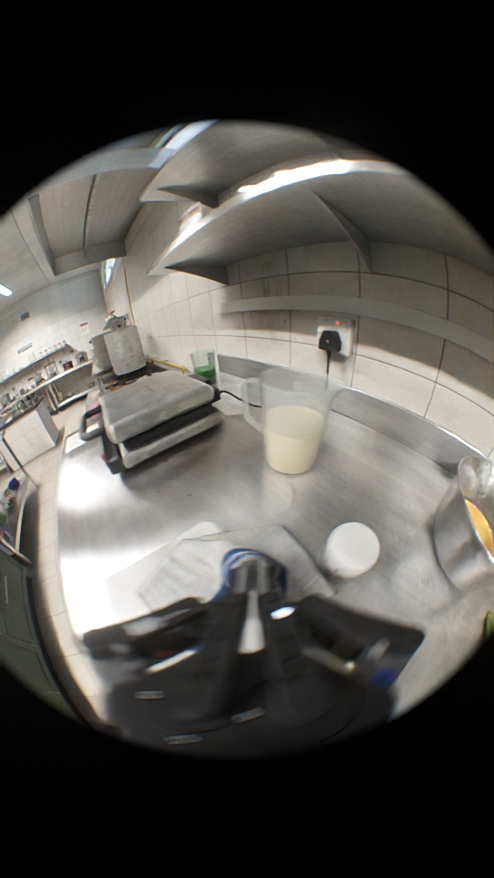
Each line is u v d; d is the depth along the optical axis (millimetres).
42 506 1256
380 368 341
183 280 738
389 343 296
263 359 629
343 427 418
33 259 858
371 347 336
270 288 455
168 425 389
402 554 172
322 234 215
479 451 176
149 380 483
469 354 150
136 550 231
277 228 217
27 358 2524
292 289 407
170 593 168
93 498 312
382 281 230
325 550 173
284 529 230
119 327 1263
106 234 775
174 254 322
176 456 393
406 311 218
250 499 293
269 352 593
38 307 2151
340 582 162
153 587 169
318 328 390
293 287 402
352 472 308
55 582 722
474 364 148
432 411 272
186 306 832
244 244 311
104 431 331
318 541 223
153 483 337
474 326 112
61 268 814
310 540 226
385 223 96
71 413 3063
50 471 1676
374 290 256
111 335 1187
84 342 3357
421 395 283
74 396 3339
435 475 256
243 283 513
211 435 441
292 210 143
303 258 327
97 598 153
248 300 518
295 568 188
